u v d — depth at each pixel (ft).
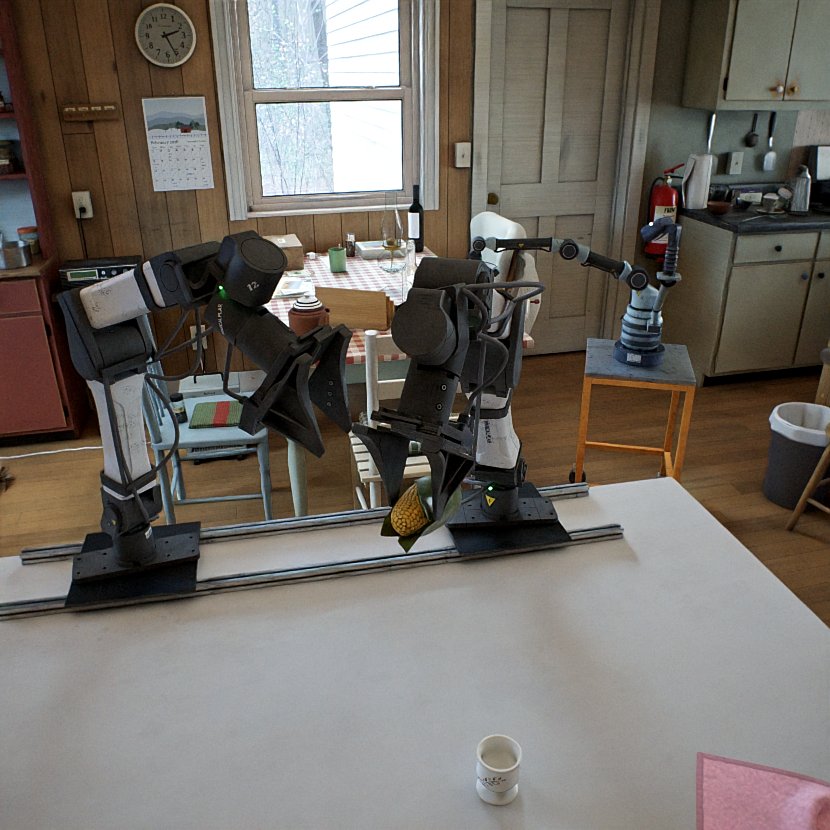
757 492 9.978
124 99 10.831
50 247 10.974
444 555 4.051
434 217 12.656
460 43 11.589
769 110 13.261
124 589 3.748
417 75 11.792
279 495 10.047
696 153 13.284
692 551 4.142
